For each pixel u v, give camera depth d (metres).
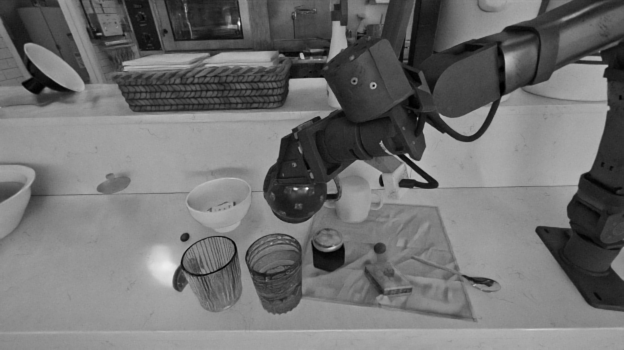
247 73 0.597
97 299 0.476
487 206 0.668
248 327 0.426
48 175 0.735
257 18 2.536
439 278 0.492
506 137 0.668
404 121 0.293
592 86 0.608
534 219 0.622
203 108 0.649
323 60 2.471
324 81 0.892
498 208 0.660
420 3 0.547
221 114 0.631
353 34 3.228
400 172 0.337
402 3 0.522
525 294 0.461
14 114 0.671
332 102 0.637
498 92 0.294
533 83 0.290
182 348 0.454
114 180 0.669
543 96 0.674
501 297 0.458
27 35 4.402
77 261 0.553
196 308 0.456
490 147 0.682
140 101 0.639
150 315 0.448
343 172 0.721
